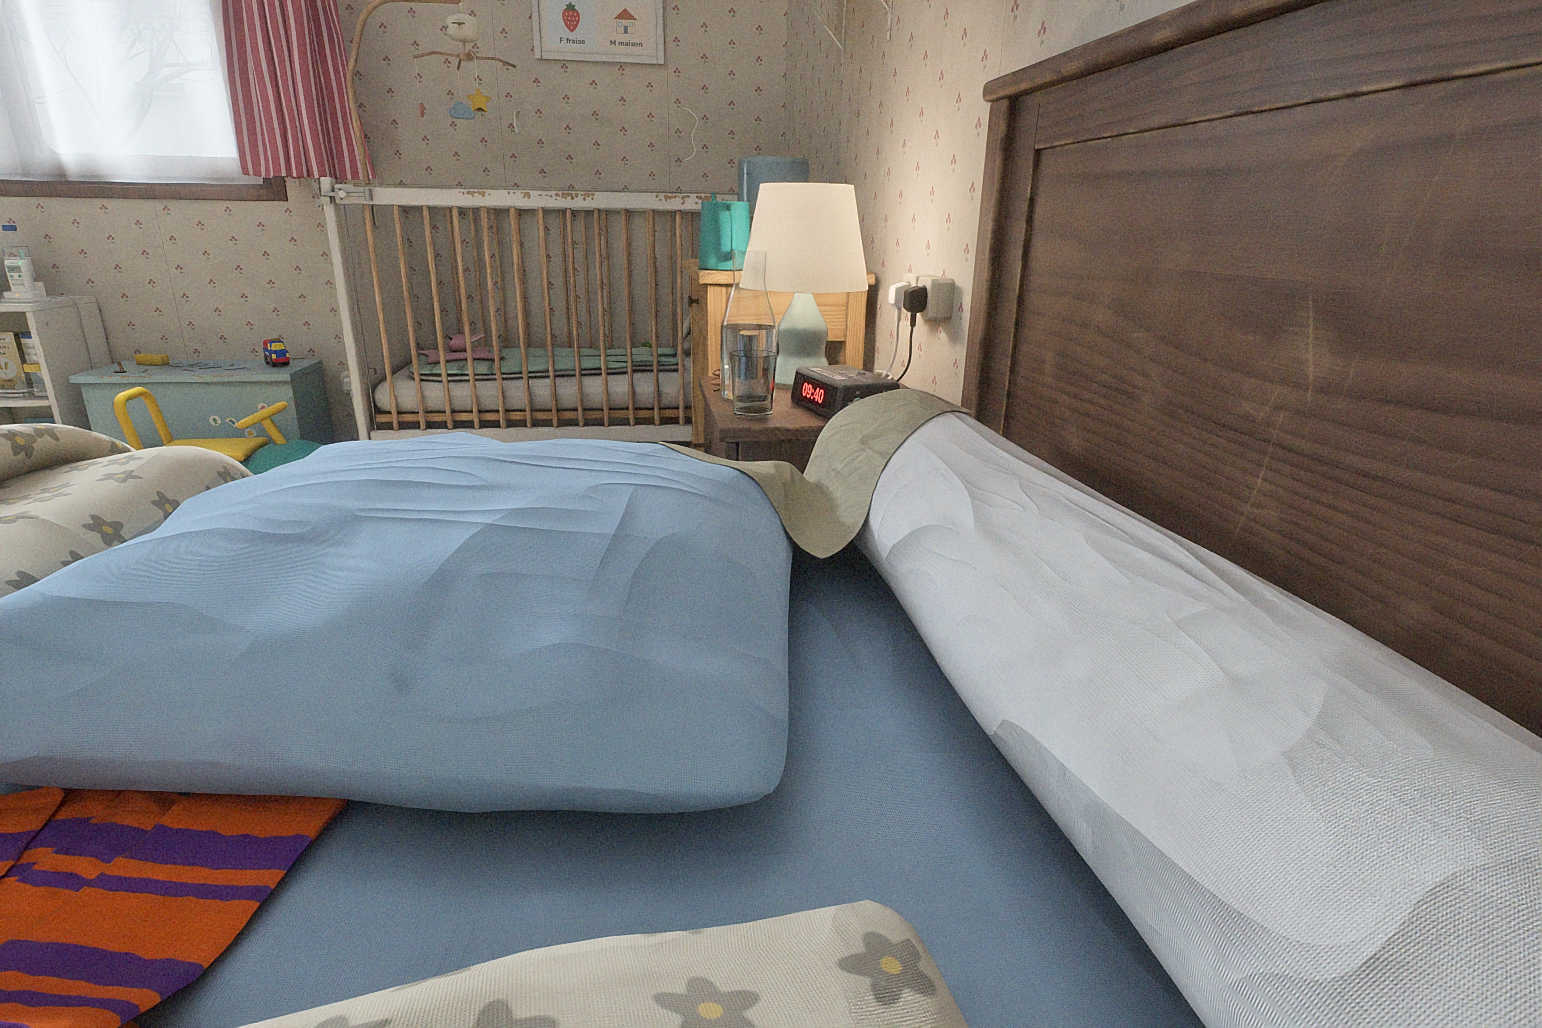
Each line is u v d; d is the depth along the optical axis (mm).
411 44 2482
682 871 449
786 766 536
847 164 1935
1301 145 569
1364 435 527
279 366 2559
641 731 428
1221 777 339
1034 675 453
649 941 304
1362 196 523
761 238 1370
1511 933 251
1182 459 706
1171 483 722
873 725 582
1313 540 570
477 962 392
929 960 308
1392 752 317
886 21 1607
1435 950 256
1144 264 750
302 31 2209
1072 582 484
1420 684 361
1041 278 941
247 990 376
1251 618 412
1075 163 861
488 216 2670
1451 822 286
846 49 1909
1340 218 540
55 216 2494
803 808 498
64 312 2427
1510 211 435
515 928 411
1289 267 583
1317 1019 269
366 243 2253
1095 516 558
